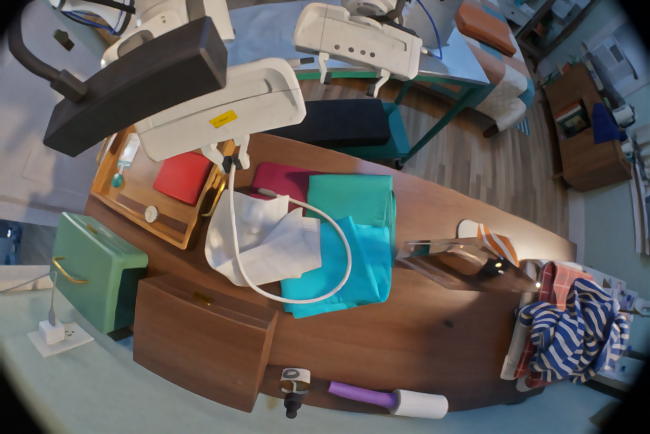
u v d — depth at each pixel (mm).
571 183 1162
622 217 705
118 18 243
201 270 316
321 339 303
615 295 317
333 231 318
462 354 300
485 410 283
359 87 1400
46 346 121
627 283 545
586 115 979
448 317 315
